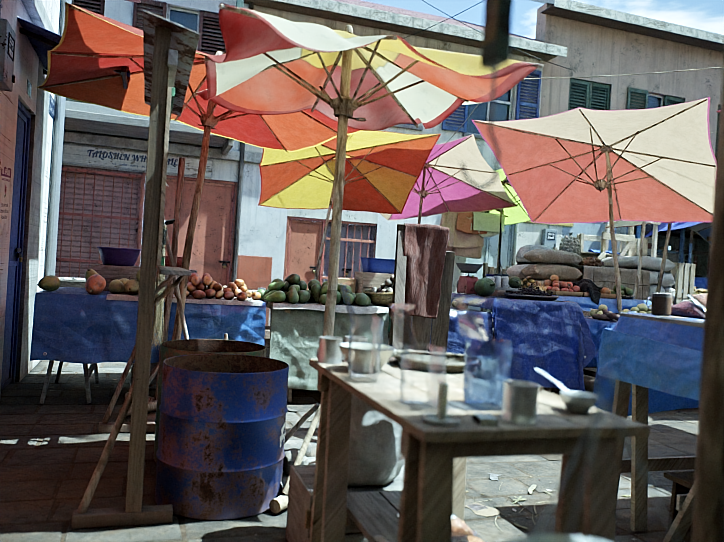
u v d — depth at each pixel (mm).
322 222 10120
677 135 5630
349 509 2031
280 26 2406
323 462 2099
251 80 3332
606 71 11694
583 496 1553
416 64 3002
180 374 2652
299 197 8624
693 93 12333
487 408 1510
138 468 2531
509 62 2667
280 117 5090
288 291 4981
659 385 2598
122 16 9100
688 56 12273
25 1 4319
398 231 4092
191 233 4460
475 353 5310
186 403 2634
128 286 4637
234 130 5489
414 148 7560
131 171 9224
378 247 10395
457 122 10738
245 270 9721
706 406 1206
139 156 9192
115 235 9281
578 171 6764
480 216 10150
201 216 9558
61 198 9054
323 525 1988
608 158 6399
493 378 1935
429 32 10328
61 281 6198
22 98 4532
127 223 9334
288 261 9965
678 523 2545
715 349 1197
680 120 5427
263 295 5161
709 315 1209
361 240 10314
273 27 2337
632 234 9826
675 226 11059
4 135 4057
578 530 1555
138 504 2535
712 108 12488
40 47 4711
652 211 6772
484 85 2846
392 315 4226
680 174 6148
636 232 11486
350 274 10414
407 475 1403
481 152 10937
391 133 7214
